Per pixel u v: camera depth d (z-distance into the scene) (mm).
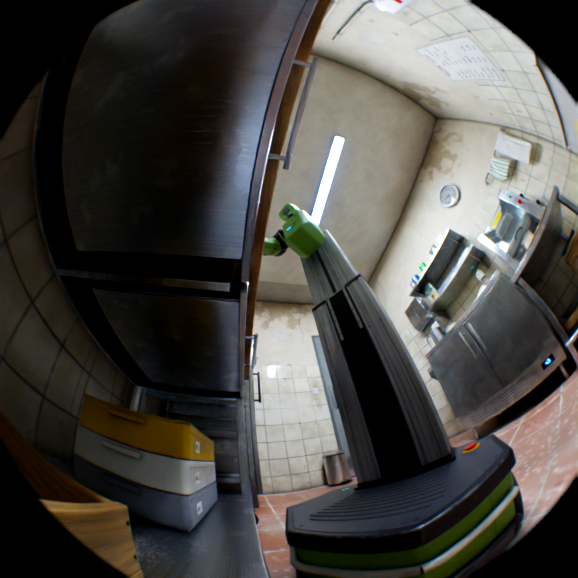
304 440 1711
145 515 88
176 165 232
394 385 448
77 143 114
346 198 2334
